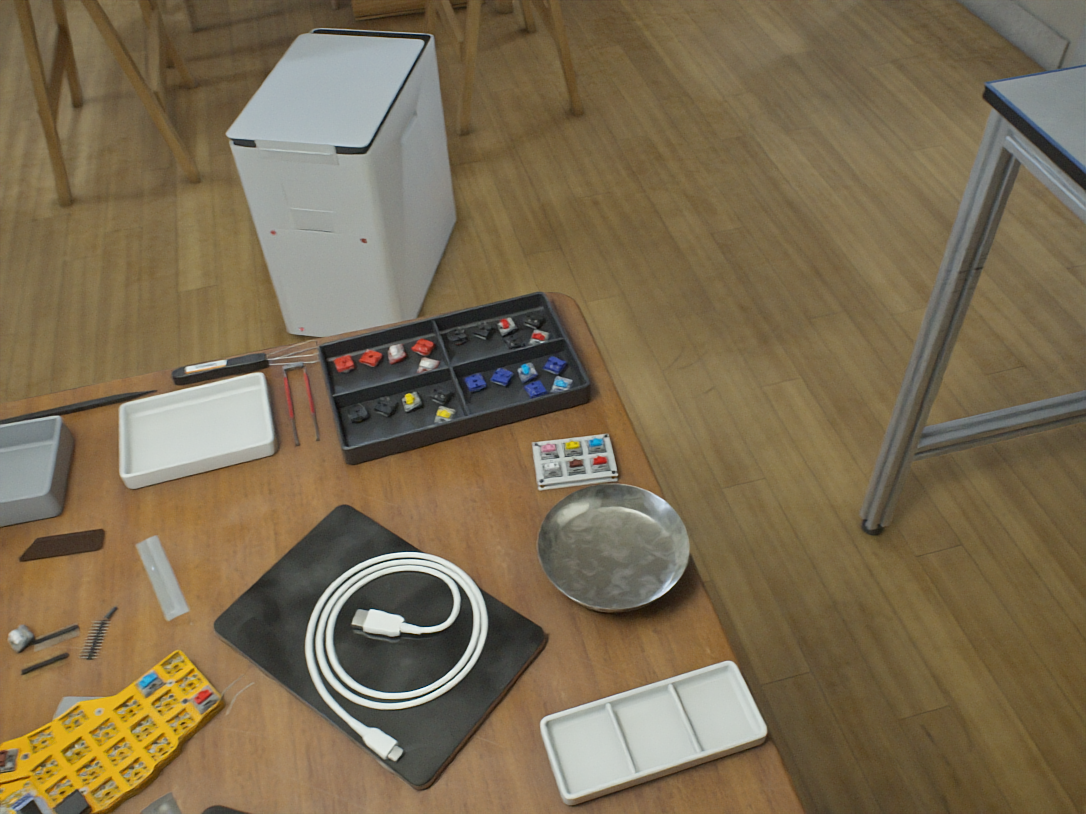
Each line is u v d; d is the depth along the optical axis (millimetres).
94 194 2398
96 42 2948
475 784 613
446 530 747
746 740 612
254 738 639
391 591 703
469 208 2300
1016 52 2699
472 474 784
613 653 671
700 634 679
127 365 1978
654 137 2477
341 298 1905
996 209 1156
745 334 1971
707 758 611
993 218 1165
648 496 730
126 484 782
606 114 2560
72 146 2552
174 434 820
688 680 647
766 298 2043
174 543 749
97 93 2737
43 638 693
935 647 1486
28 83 2791
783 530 1643
